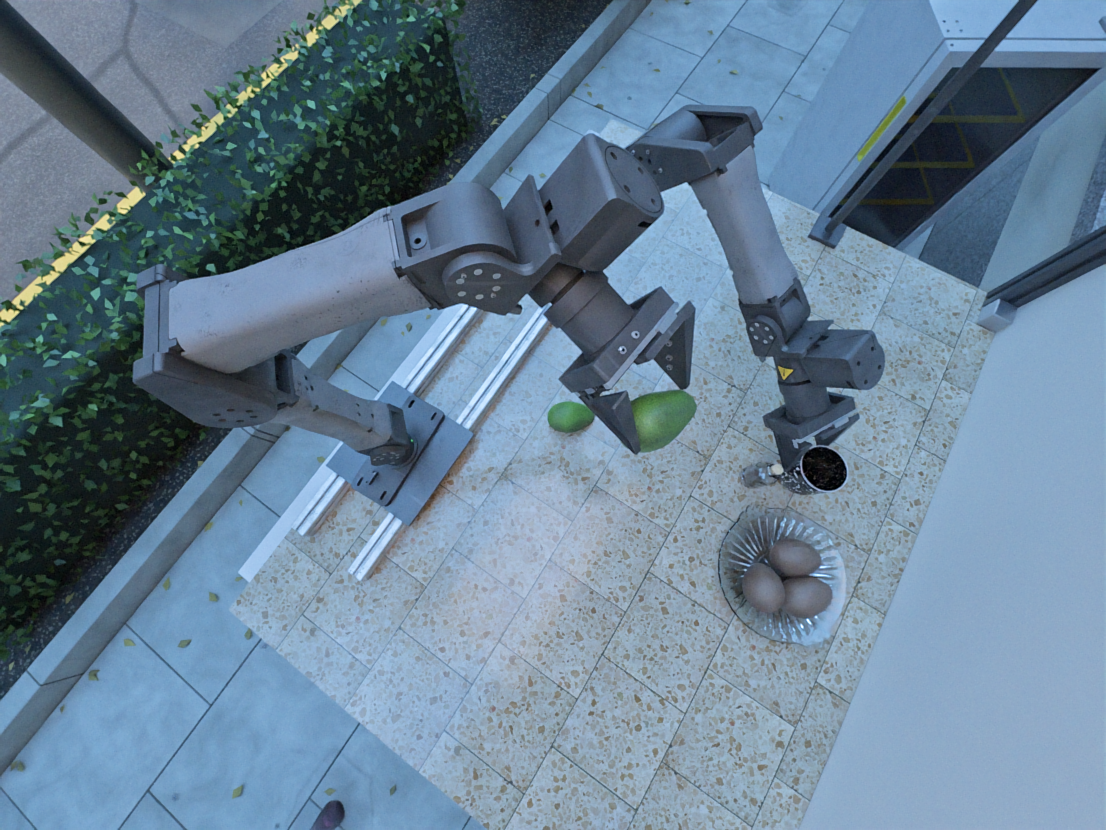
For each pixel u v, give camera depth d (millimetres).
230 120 1439
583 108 2136
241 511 1601
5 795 1353
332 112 1434
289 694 1421
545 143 2076
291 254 286
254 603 702
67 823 1327
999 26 510
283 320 285
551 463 755
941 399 769
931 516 698
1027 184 1357
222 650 1464
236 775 1356
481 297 298
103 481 1397
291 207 1457
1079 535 476
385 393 763
